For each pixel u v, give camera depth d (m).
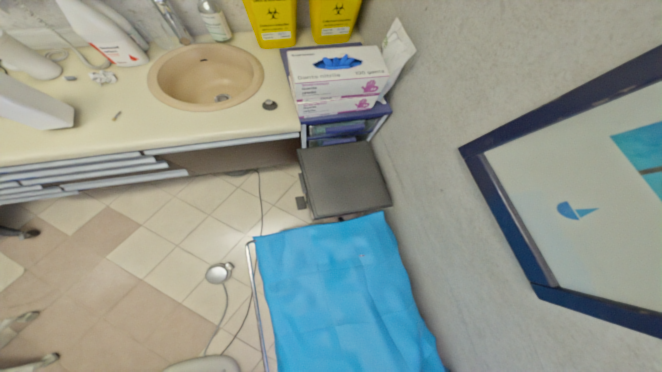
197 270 1.180
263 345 0.532
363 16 0.662
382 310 0.537
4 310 1.081
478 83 0.347
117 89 0.593
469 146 0.371
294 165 1.413
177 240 1.227
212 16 0.576
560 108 0.238
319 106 0.530
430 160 0.517
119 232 1.228
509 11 0.280
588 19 0.215
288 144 0.745
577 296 0.268
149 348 1.055
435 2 0.389
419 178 0.582
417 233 0.669
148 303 1.118
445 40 0.389
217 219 1.277
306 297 0.574
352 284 0.545
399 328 0.510
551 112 0.247
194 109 0.576
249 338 1.086
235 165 0.878
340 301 0.556
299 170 1.403
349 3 0.560
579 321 0.290
